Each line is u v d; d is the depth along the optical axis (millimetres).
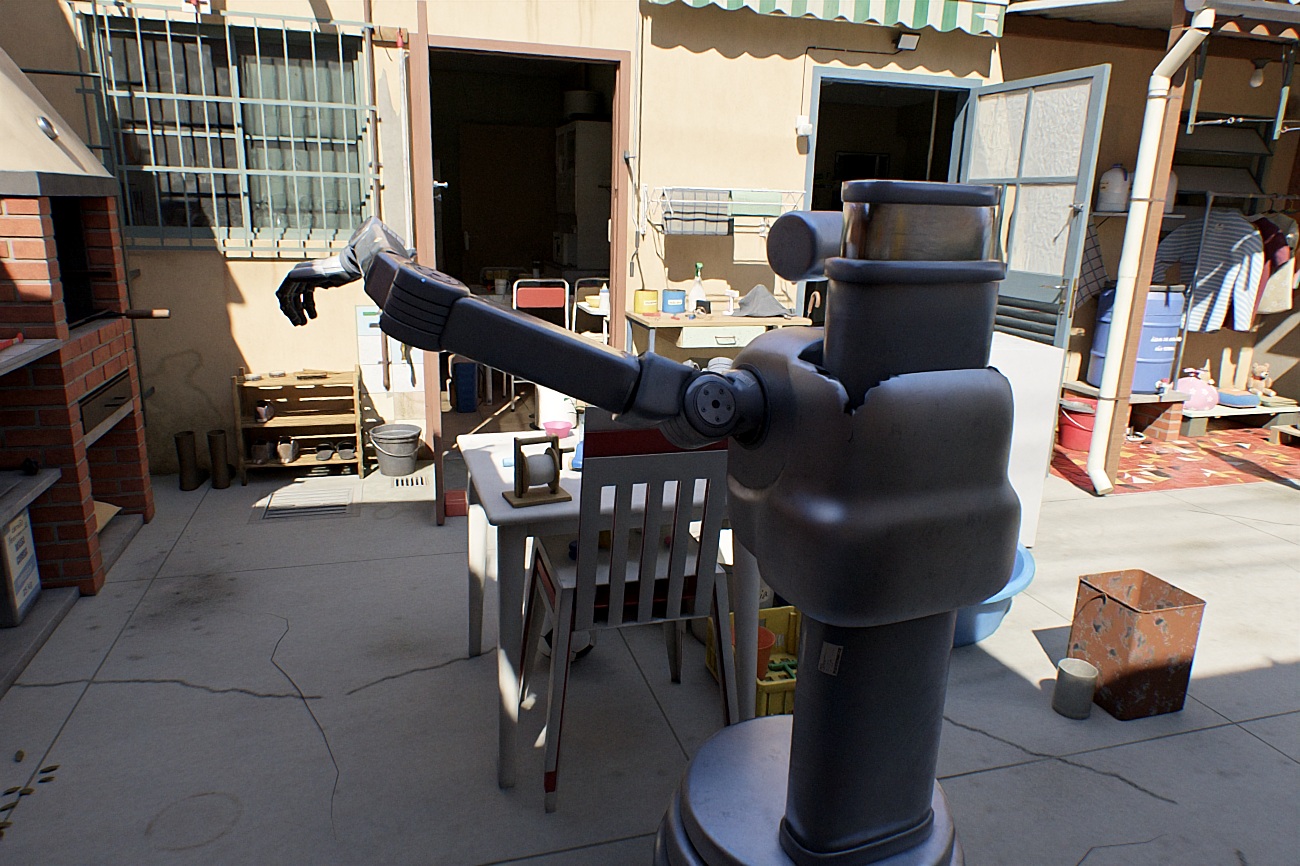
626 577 1944
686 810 1594
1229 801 2068
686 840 1592
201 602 2921
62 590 2878
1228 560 3540
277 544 3422
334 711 2327
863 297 1199
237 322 4146
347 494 4029
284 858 1806
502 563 1909
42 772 2049
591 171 6322
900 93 8756
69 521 2862
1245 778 2154
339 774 2073
